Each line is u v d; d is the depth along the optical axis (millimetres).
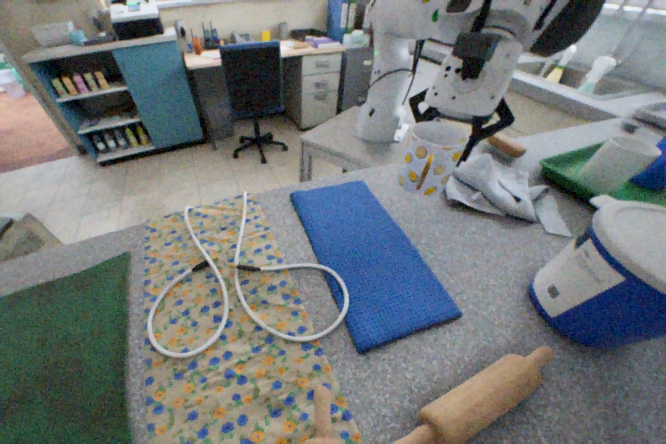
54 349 293
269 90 1749
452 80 332
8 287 358
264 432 243
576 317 271
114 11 1617
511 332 300
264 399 263
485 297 332
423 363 282
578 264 261
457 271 361
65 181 2179
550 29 330
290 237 408
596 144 548
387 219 422
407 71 658
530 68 1174
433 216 435
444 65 337
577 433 231
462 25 330
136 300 341
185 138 2340
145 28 1660
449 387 264
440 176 343
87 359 285
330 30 2314
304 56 2022
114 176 2192
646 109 739
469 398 222
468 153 347
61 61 1904
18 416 246
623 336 247
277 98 1812
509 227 416
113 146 2242
